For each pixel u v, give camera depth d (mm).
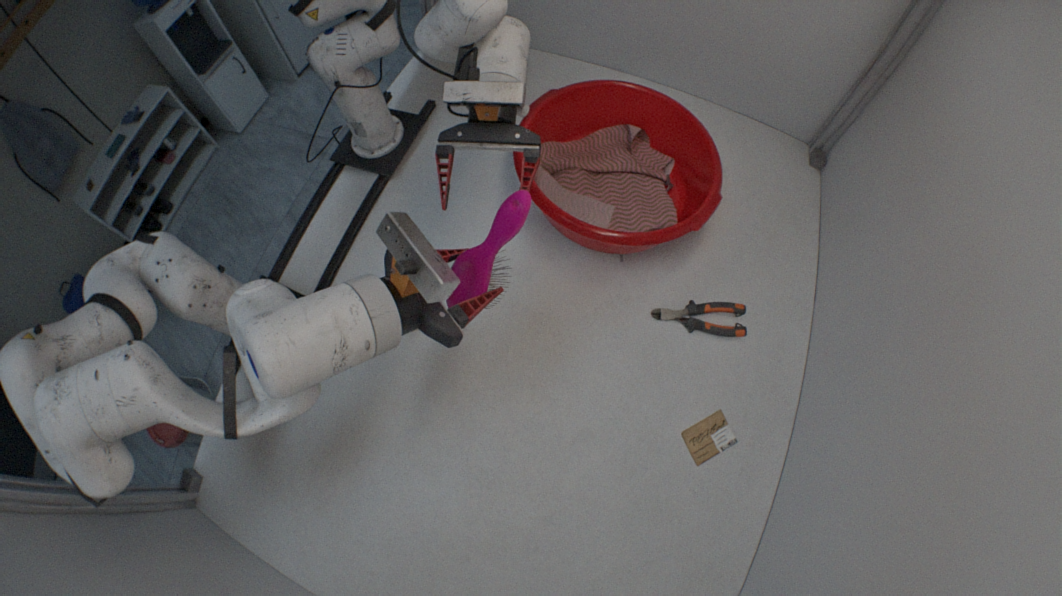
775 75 796
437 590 616
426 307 403
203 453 680
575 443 705
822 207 852
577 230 677
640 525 655
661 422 715
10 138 734
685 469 686
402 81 985
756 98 883
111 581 270
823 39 646
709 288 796
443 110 945
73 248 1402
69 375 220
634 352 757
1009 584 130
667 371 745
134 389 255
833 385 619
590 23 880
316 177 1951
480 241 830
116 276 388
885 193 590
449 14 411
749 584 589
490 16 412
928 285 431
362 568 624
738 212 853
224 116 1915
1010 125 264
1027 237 242
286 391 295
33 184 1004
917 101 496
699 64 870
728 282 800
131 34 1262
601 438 708
